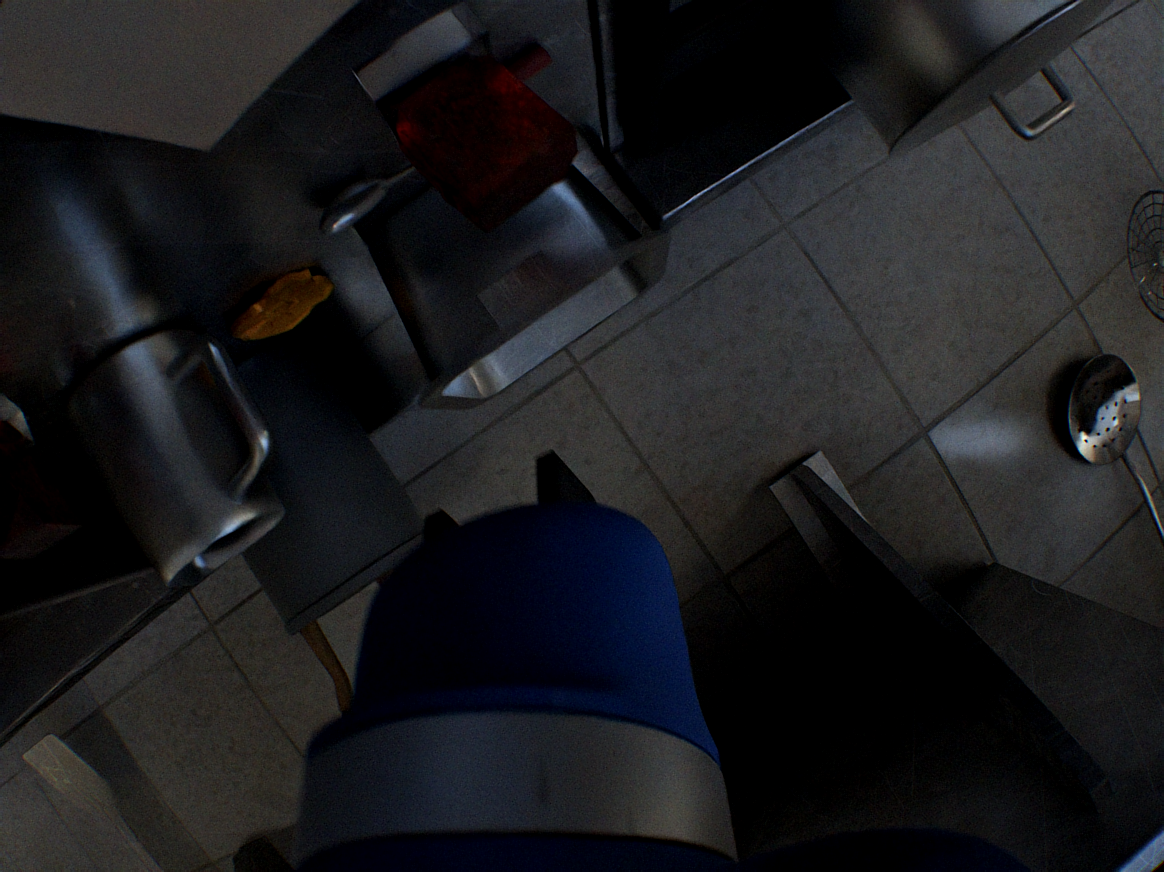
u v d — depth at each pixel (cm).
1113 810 23.5
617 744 10.3
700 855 9.6
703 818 10.2
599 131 47.9
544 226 38.6
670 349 58.9
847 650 58.1
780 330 58.3
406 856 8.6
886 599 49.0
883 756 42.5
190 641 62.0
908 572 41.4
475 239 39.1
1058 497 56.7
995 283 57.0
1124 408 55.4
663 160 53.2
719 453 58.7
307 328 47.7
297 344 48.0
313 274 40.8
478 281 38.9
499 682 11.7
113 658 62.6
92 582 36.2
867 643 58.0
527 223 38.7
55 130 17.0
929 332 57.4
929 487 57.6
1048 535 56.8
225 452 33.4
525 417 59.6
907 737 42.6
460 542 14.8
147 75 18.0
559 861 8.5
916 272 57.5
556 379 59.6
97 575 37.0
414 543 46.0
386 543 44.8
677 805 10.0
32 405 29.5
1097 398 55.6
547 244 38.5
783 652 58.5
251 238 32.3
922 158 57.3
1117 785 24.6
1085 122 55.9
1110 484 56.2
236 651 61.6
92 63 15.8
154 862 58.3
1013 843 26.9
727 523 58.7
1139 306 55.8
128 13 15.1
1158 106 55.1
